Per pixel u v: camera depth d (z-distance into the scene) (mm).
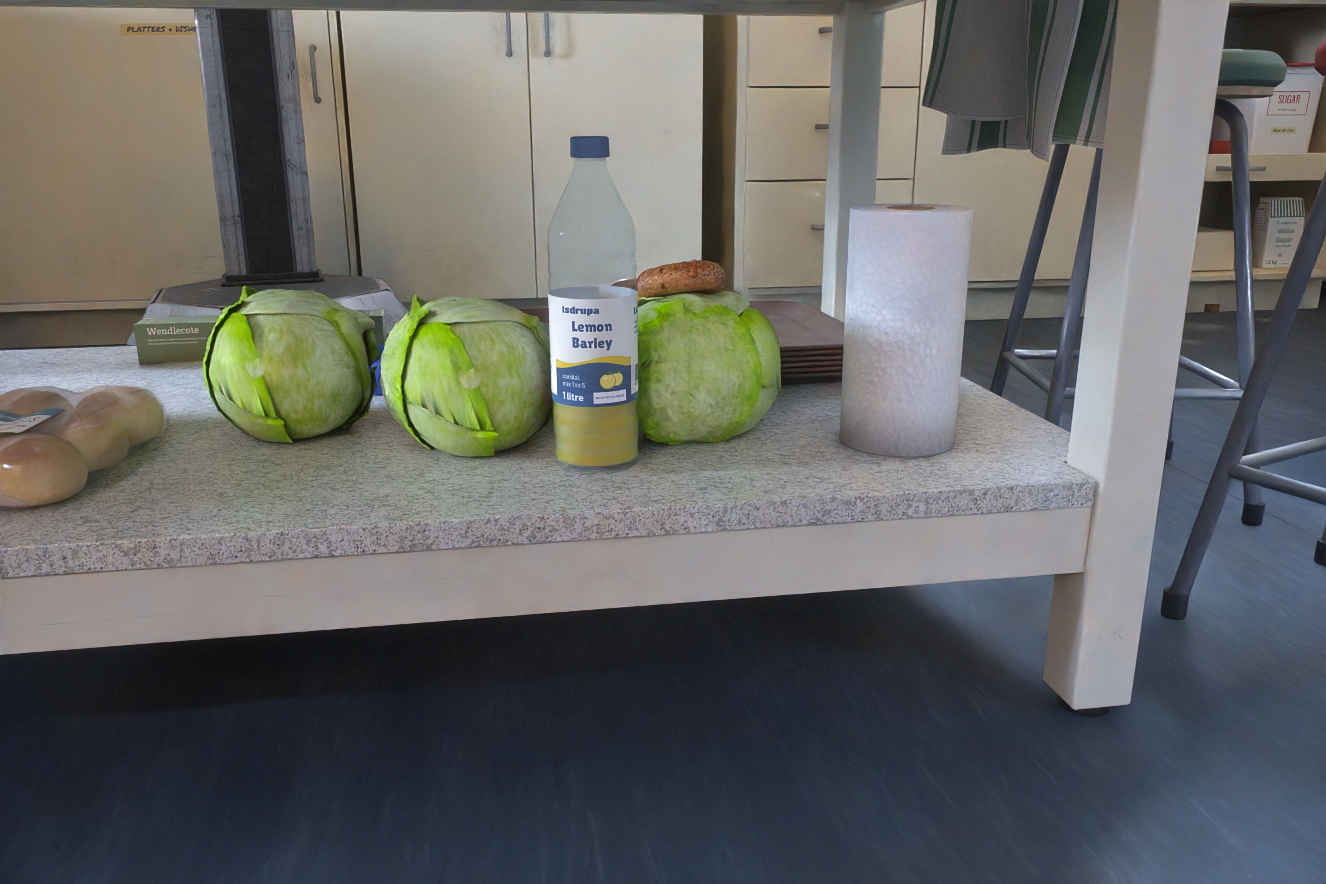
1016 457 997
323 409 1023
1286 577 1315
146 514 860
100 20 2485
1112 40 1114
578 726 996
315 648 1147
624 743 969
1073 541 951
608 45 2647
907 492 905
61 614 819
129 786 909
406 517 851
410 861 815
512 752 956
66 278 2633
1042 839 837
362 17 2538
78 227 2604
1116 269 891
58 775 924
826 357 1244
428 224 2699
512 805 881
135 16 2494
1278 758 942
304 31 2563
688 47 2680
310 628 855
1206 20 825
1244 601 1250
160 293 1870
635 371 945
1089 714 1008
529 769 930
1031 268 1656
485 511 864
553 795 894
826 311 1649
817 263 2829
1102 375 919
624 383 933
